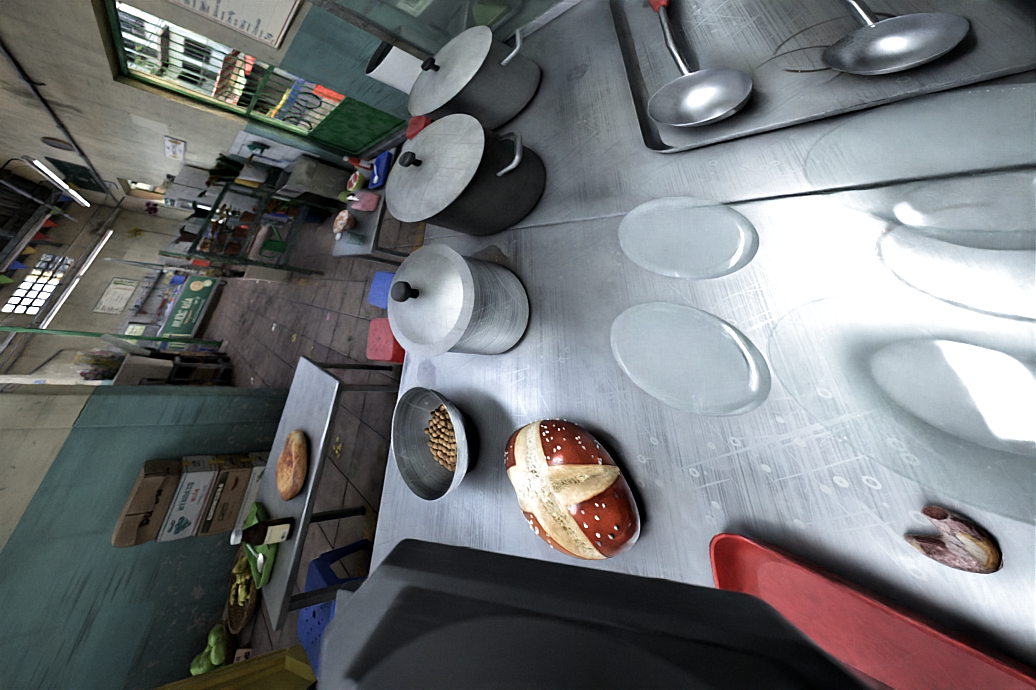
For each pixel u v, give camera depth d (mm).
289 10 1742
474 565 92
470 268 377
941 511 158
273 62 2186
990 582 147
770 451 209
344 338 2292
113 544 1707
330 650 82
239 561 1901
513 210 434
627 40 442
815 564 178
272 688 1192
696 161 316
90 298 7946
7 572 1653
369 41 1889
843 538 178
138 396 2079
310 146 3375
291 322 3216
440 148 450
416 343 371
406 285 379
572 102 476
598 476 244
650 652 66
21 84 2967
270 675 1266
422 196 439
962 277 185
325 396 1274
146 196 7248
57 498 1812
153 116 3216
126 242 8683
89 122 3578
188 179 4410
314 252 3610
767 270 246
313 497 1092
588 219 379
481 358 405
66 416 1903
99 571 1792
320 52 2032
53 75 2739
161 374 3722
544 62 569
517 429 306
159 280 8732
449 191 403
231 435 2270
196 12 1846
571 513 233
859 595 157
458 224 451
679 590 84
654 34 415
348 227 1763
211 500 1946
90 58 2433
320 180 3529
